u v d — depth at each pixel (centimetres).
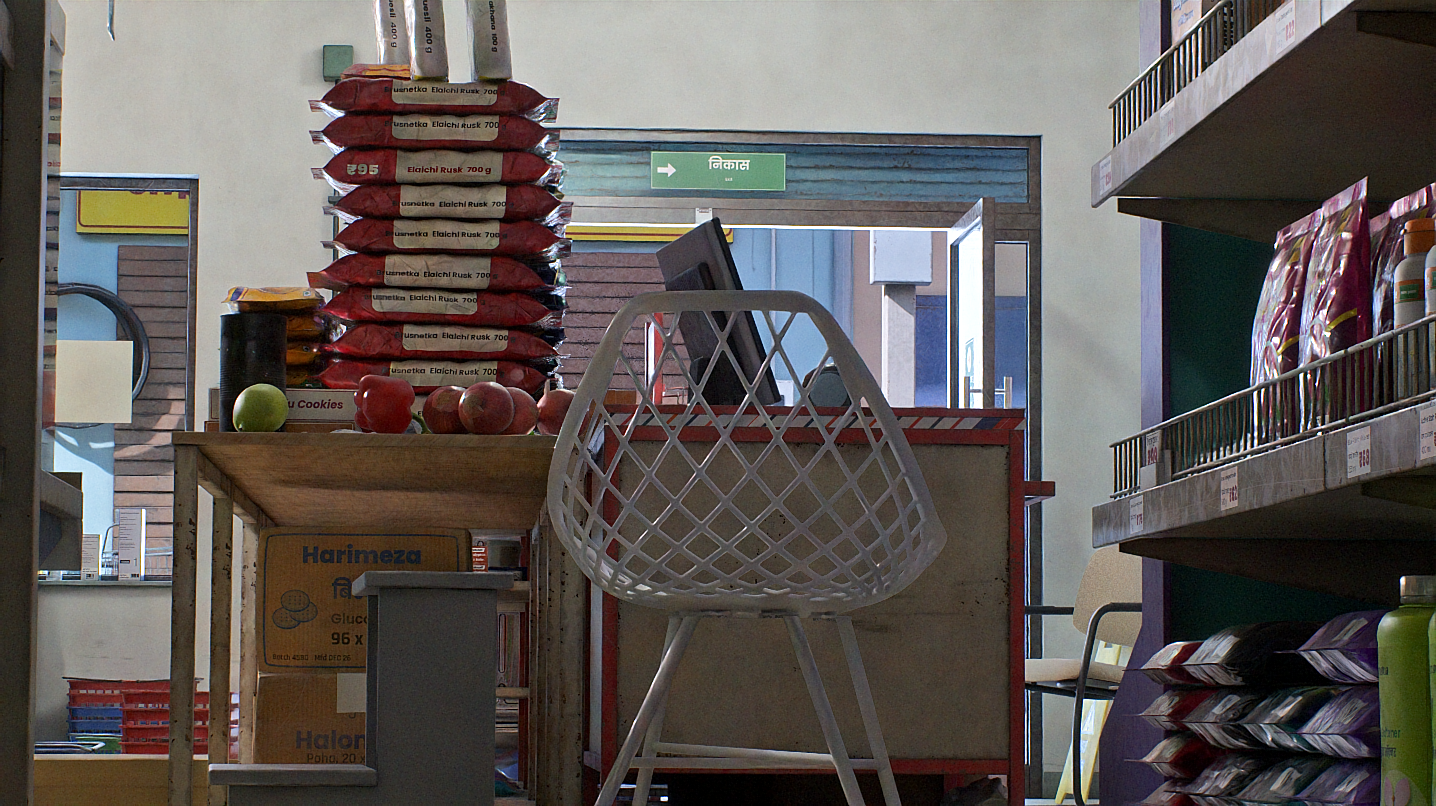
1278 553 358.1
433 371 571.6
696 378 614.0
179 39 1314.9
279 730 534.5
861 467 413.2
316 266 1311.5
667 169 1331.6
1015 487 580.8
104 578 1307.4
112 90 1311.6
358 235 572.5
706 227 599.0
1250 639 317.4
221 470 558.7
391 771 455.7
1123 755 382.3
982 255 1244.2
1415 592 251.0
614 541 575.4
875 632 578.0
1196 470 315.2
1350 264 279.4
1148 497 327.7
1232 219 360.6
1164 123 322.0
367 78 575.8
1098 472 1325.8
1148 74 340.5
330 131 573.6
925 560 431.8
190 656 500.2
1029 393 1331.0
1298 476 268.8
